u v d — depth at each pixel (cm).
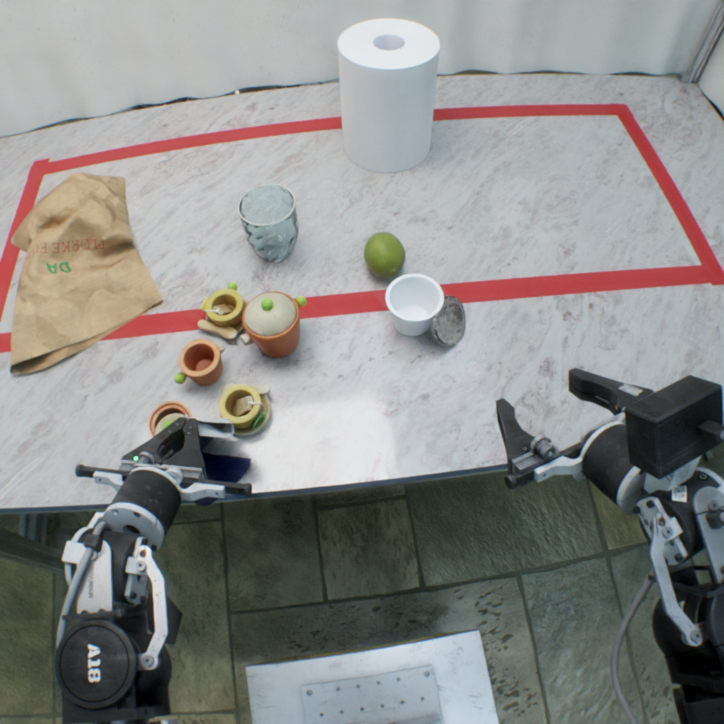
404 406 70.2
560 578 125.0
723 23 91.8
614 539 128.8
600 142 94.2
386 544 130.7
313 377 72.4
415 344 74.4
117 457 67.5
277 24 91.4
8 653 116.6
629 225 84.3
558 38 98.6
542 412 69.2
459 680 75.1
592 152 92.8
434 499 135.7
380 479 65.7
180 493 48.2
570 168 90.7
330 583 126.4
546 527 131.2
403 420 69.2
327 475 66.1
